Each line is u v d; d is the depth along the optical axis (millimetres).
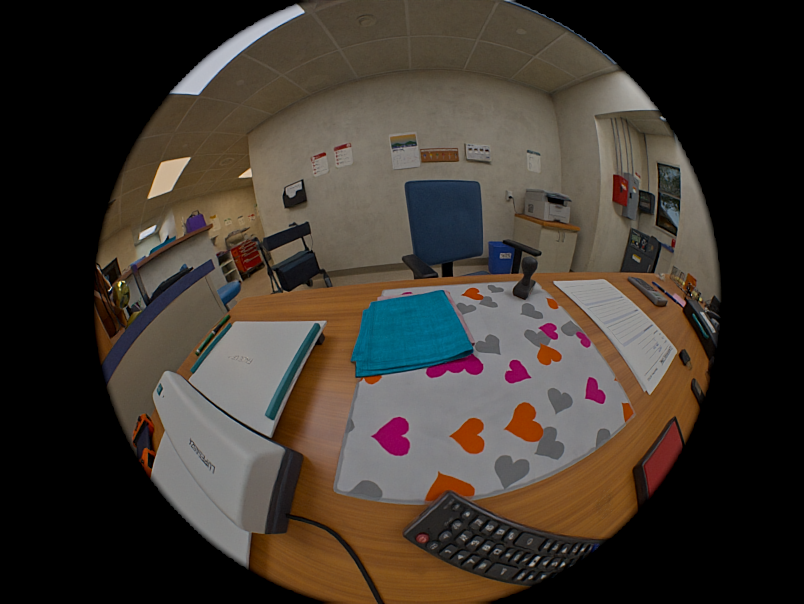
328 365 186
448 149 1441
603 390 91
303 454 96
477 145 1356
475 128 1268
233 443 51
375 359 180
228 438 52
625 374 88
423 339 197
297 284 1530
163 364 119
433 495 70
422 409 135
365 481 82
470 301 263
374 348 193
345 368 182
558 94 574
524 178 1515
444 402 138
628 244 1113
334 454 101
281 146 1330
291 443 103
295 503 54
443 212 786
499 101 991
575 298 227
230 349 177
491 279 319
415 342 194
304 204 1808
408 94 1073
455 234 846
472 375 157
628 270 1190
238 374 140
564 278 293
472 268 2115
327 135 1342
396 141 1424
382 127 1329
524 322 206
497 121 1166
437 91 1028
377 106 1168
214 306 342
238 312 324
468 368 165
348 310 281
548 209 1284
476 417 120
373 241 2086
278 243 1250
